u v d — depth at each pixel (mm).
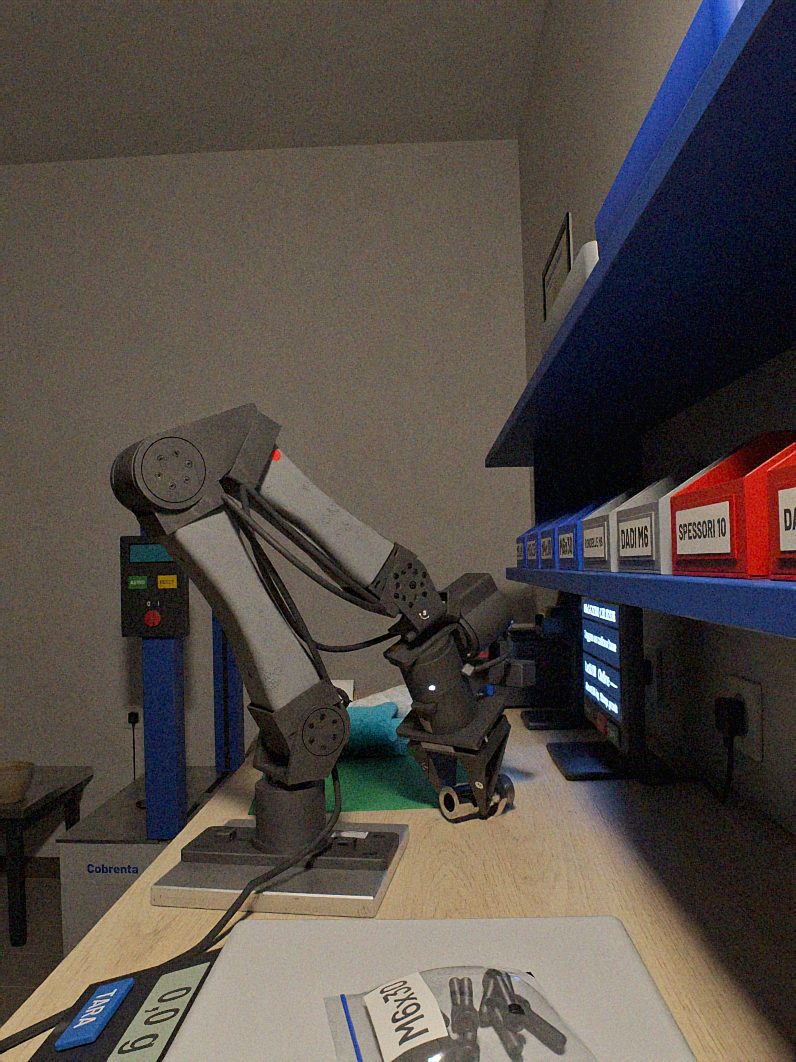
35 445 3198
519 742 1288
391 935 462
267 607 724
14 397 3207
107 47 2512
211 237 3200
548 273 2484
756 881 702
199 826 899
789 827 819
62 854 2229
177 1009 420
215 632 2987
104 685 3160
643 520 550
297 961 432
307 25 2446
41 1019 504
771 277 590
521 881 724
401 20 2434
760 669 892
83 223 3220
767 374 854
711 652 1049
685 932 610
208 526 698
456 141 3180
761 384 871
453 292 3162
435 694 836
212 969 428
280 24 2437
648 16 1349
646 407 1105
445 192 3175
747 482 377
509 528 3127
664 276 587
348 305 3174
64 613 3174
